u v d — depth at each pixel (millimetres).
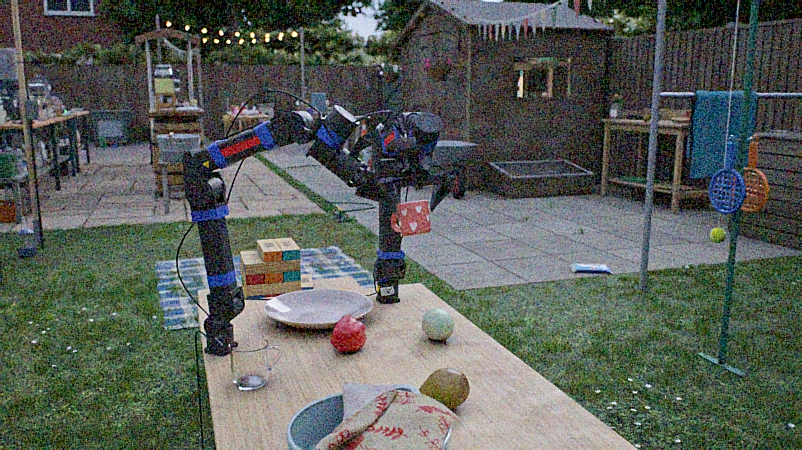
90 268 4500
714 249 5046
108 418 2459
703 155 3937
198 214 1443
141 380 2786
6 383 2751
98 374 2797
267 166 10659
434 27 8699
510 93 7954
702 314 3591
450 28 8203
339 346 1490
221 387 1337
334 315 1745
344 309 1780
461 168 7549
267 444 1120
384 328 1669
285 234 5620
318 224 6008
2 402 2581
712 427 2383
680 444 2270
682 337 3258
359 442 964
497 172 7694
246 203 7187
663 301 3776
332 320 1707
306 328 1637
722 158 3970
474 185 8028
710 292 3981
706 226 5901
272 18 24693
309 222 6129
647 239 3948
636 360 2946
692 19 11407
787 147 5031
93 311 3600
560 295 3935
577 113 8287
